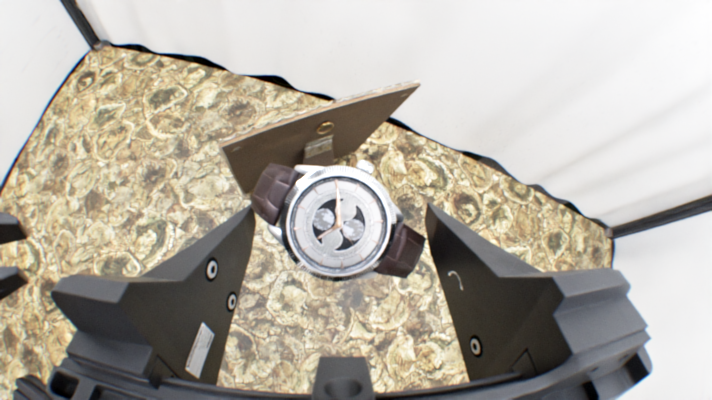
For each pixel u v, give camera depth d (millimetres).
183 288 72
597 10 196
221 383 358
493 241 500
